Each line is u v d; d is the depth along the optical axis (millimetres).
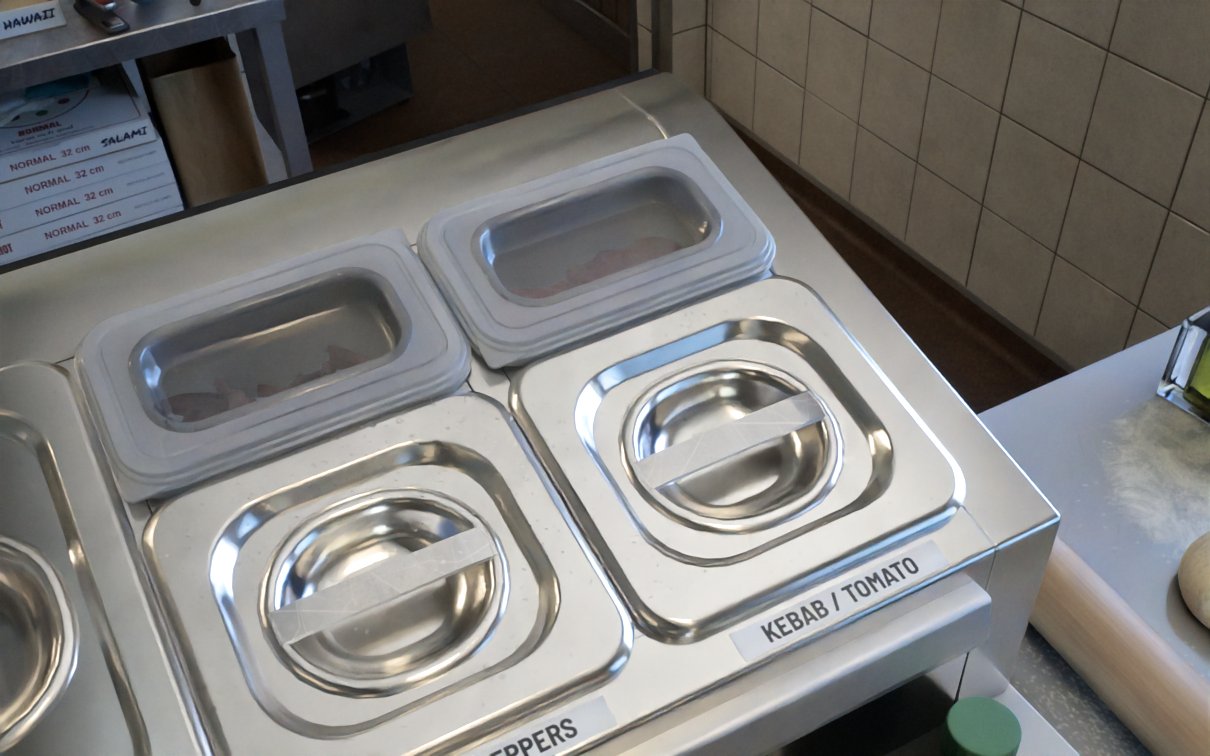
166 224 650
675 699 498
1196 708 788
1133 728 820
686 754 500
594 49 3666
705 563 526
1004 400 2403
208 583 508
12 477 542
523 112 726
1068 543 973
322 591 513
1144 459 1036
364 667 514
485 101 3467
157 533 520
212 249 629
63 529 527
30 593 520
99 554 513
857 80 2618
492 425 561
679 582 519
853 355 595
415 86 3564
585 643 501
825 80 2722
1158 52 1911
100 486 532
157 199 2074
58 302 602
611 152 681
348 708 488
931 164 2499
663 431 589
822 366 596
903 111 2518
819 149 2839
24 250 2009
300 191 666
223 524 524
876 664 530
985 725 544
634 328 598
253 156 2134
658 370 594
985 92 2285
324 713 487
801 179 2952
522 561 530
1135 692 813
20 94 2014
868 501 547
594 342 592
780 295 615
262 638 504
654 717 495
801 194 2974
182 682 484
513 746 483
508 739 484
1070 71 2084
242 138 2107
